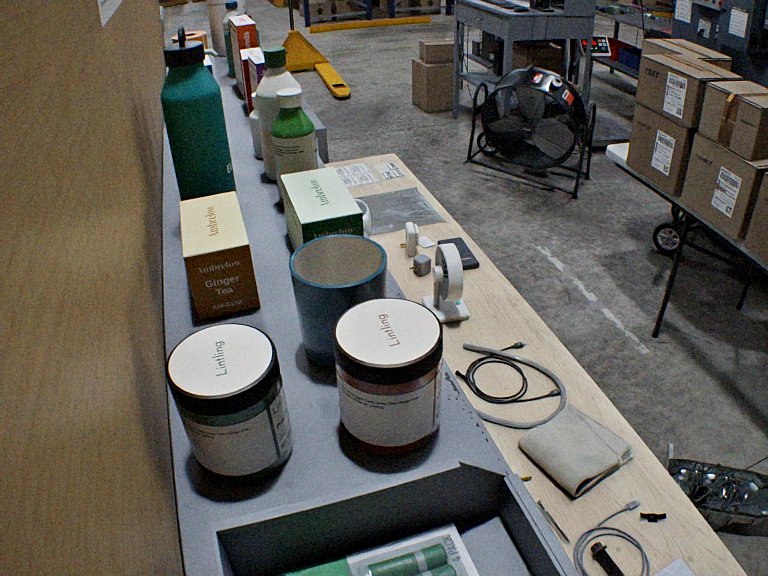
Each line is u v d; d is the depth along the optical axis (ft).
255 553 1.132
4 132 0.658
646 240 10.779
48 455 0.618
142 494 1.042
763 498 5.734
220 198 2.119
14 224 0.661
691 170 6.569
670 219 11.446
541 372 3.809
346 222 1.998
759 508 5.654
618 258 10.285
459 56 16.138
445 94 16.535
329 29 27.073
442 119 16.224
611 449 3.168
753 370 7.783
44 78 0.879
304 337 1.731
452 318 4.230
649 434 6.991
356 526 1.183
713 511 5.560
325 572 1.138
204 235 1.902
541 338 4.085
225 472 1.377
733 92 5.666
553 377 3.715
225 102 3.913
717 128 5.998
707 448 6.719
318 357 1.724
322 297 1.569
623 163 7.999
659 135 6.969
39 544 0.515
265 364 1.311
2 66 0.664
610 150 8.224
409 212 5.613
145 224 1.960
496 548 1.238
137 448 1.107
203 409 1.248
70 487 0.663
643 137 7.277
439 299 4.282
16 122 0.711
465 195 12.359
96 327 1.003
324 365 1.733
